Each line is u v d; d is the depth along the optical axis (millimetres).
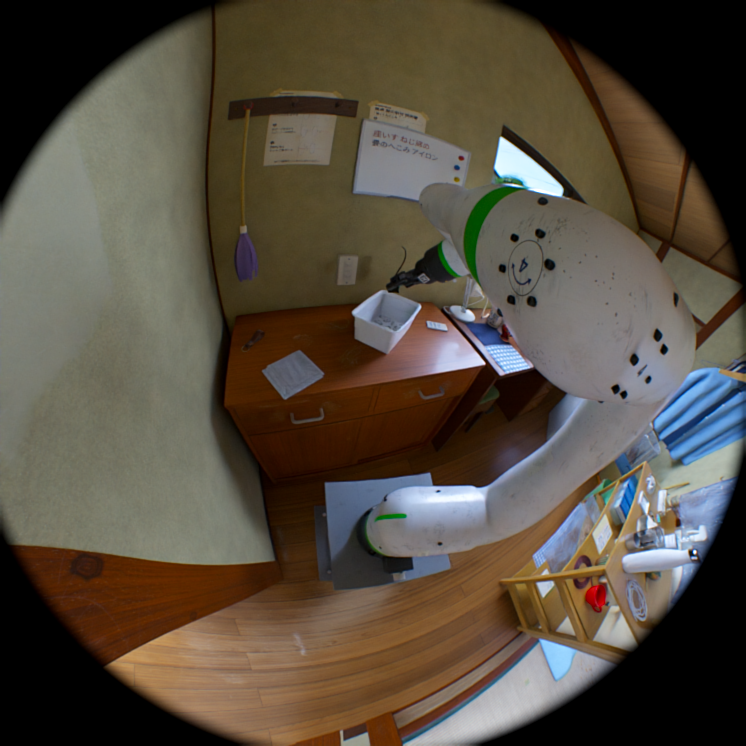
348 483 566
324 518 992
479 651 392
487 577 756
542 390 1302
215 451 545
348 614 635
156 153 157
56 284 66
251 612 549
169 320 367
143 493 187
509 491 277
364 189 636
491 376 872
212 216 545
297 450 888
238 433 845
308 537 919
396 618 623
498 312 145
